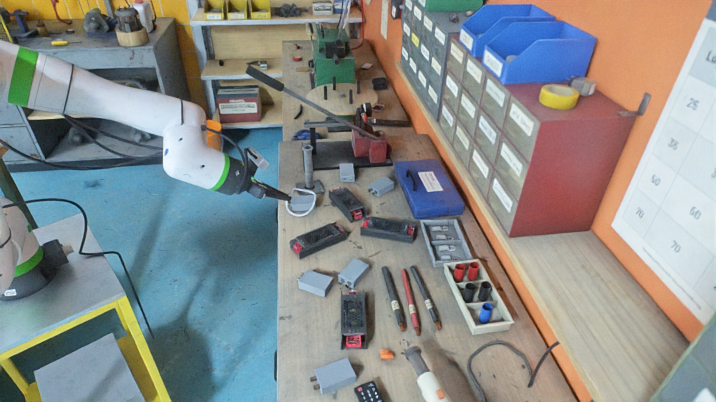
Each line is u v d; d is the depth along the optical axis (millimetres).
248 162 1219
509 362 957
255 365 1926
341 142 1701
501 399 889
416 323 1020
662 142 645
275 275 2357
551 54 756
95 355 1588
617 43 729
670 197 637
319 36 2249
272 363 1935
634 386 567
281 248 1234
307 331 1012
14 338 1062
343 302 1043
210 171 1101
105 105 1029
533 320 1068
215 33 3331
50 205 2810
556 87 724
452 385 911
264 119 3481
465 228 1318
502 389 906
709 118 569
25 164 3076
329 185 1487
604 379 574
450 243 1252
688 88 596
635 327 642
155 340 2019
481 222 1341
